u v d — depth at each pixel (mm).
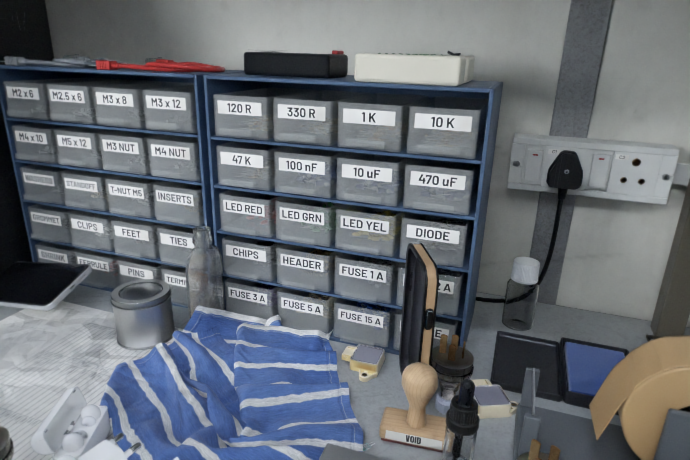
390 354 584
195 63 678
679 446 363
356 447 443
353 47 704
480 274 746
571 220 677
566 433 438
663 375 364
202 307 582
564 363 548
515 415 491
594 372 537
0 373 532
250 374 522
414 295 525
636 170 597
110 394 481
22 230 744
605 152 607
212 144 583
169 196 625
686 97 592
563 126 643
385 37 686
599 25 596
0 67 652
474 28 645
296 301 607
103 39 839
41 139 666
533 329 646
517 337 618
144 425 441
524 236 707
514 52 639
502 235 717
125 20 813
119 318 570
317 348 586
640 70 599
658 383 367
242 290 630
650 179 595
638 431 383
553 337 629
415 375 427
